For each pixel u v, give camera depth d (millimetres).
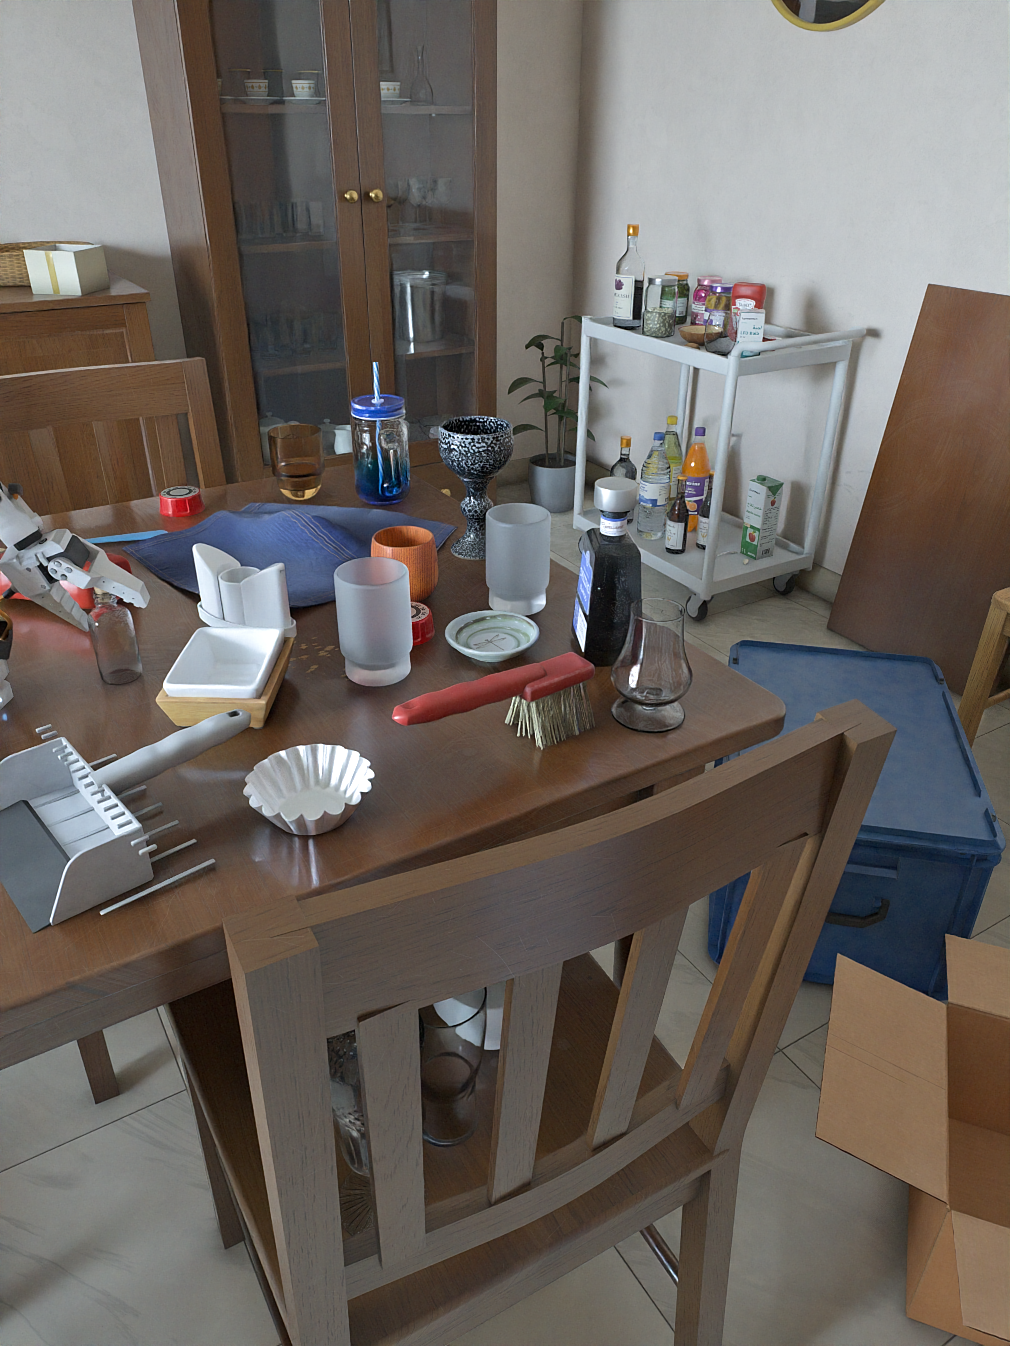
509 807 778
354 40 2450
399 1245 648
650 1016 642
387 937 467
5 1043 690
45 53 2472
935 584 2418
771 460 2939
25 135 2523
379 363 2857
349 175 2585
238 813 770
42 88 2499
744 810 557
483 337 2996
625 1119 719
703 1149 853
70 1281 1194
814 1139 1363
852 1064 1175
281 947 434
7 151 2518
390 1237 634
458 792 795
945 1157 1103
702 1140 859
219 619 1027
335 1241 596
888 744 597
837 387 2568
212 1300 1175
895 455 2464
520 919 498
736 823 557
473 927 487
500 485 3758
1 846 730
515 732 872
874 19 2299
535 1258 773
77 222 2667
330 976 464
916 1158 1092
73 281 2328
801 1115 1396
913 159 2305
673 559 2823
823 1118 1103
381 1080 522
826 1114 1108
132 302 2384
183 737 758
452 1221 675
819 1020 1543
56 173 2594
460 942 488
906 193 2343
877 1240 1241
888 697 1784
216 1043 949
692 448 2899
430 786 802
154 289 2839
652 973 609
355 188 2607
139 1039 1506
